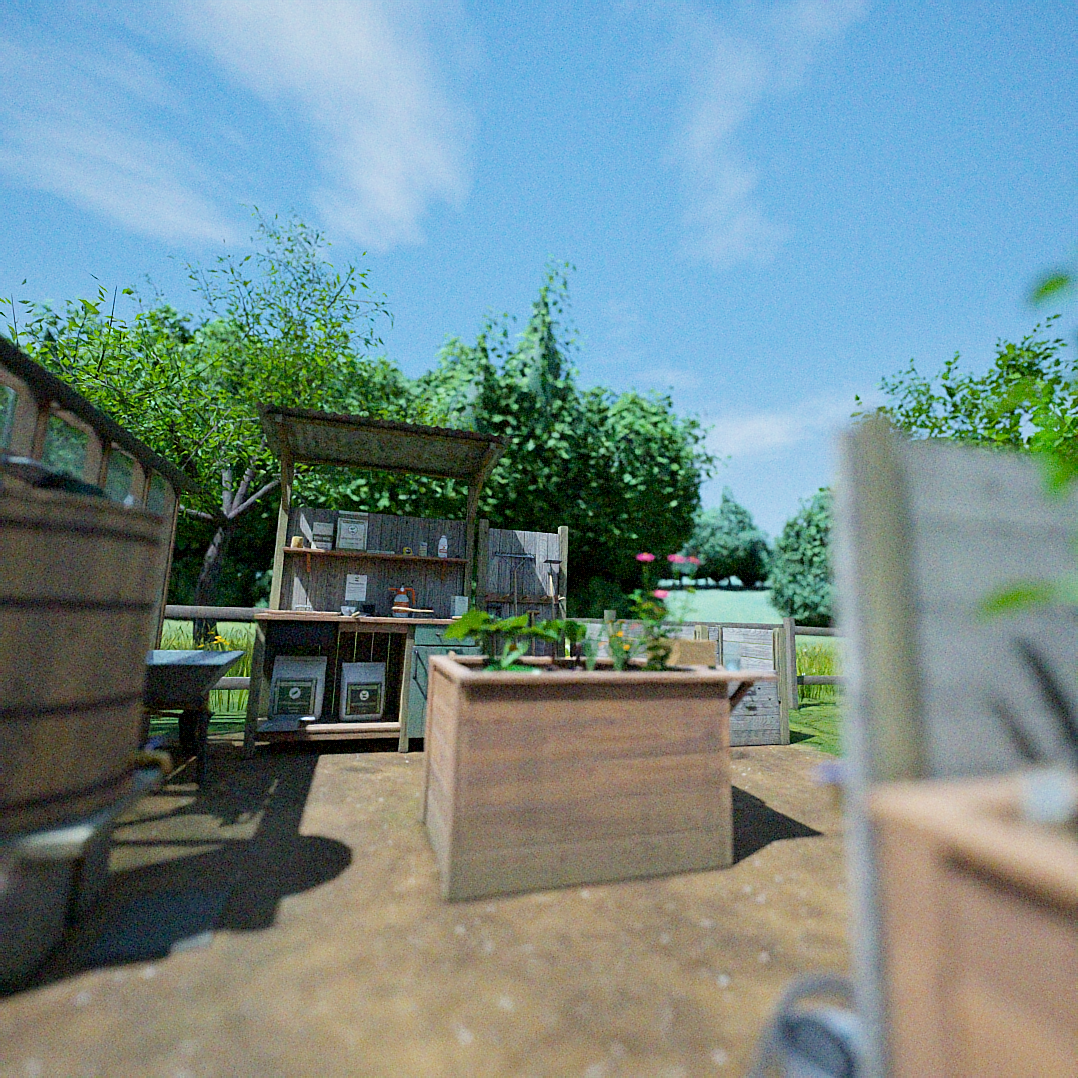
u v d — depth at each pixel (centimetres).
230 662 313.3
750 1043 122.9
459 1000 133.3
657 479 3509.8
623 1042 121.9
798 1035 97.0
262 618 343.7
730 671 235.6
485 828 184.0
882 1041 68.8
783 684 432.4
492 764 188.5
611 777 200.2
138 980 136.3
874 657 75.5
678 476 3452.6
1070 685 88.7
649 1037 123.6
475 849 182.1
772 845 232.8
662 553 3550.8
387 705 413.2
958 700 80.6
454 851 180.1
